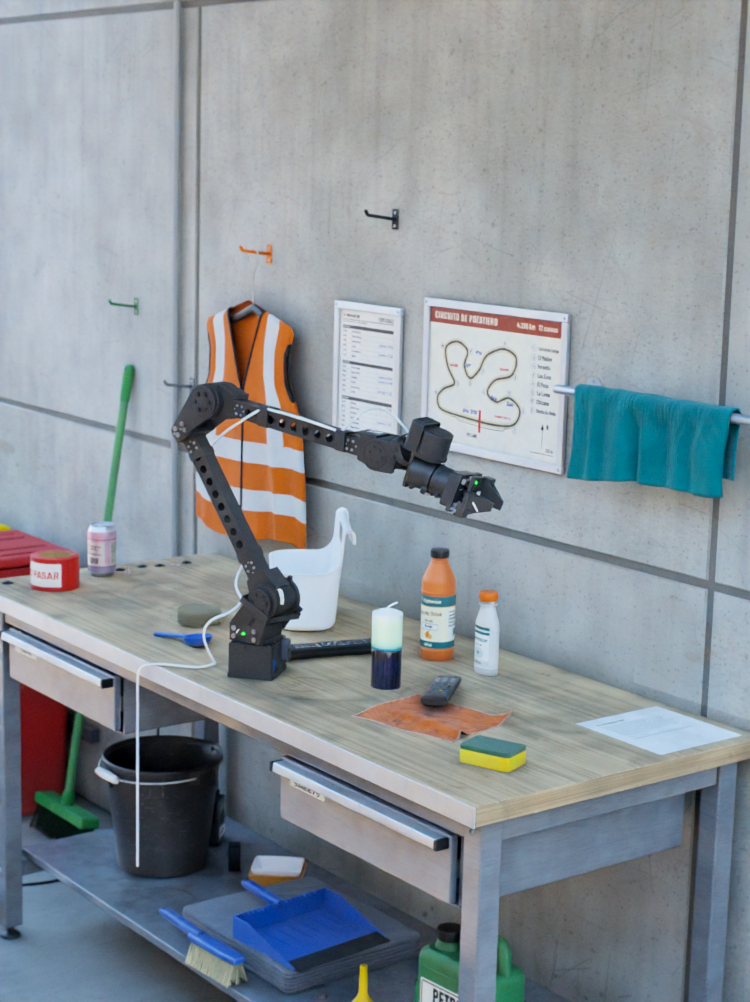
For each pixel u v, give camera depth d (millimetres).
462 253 3824
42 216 5279
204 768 4241
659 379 3410
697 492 3240
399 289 4001
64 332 5234
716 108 3242
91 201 5045
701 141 3277
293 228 4297
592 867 3208
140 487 4968
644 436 3327
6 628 4288
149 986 4197
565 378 3595
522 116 3642
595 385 3541
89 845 4467
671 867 3496
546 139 3593
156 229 4786
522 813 2951
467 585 3906
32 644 4130
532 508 3721
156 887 4222
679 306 3354
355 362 4140
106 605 4108
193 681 3538
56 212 5210
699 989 3356
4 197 5459
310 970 3724
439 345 3900
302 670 3629
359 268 4108
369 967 3815
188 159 4633
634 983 3604
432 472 3289
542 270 3635
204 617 3926
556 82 3557
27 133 5309
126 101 4850
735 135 3219
